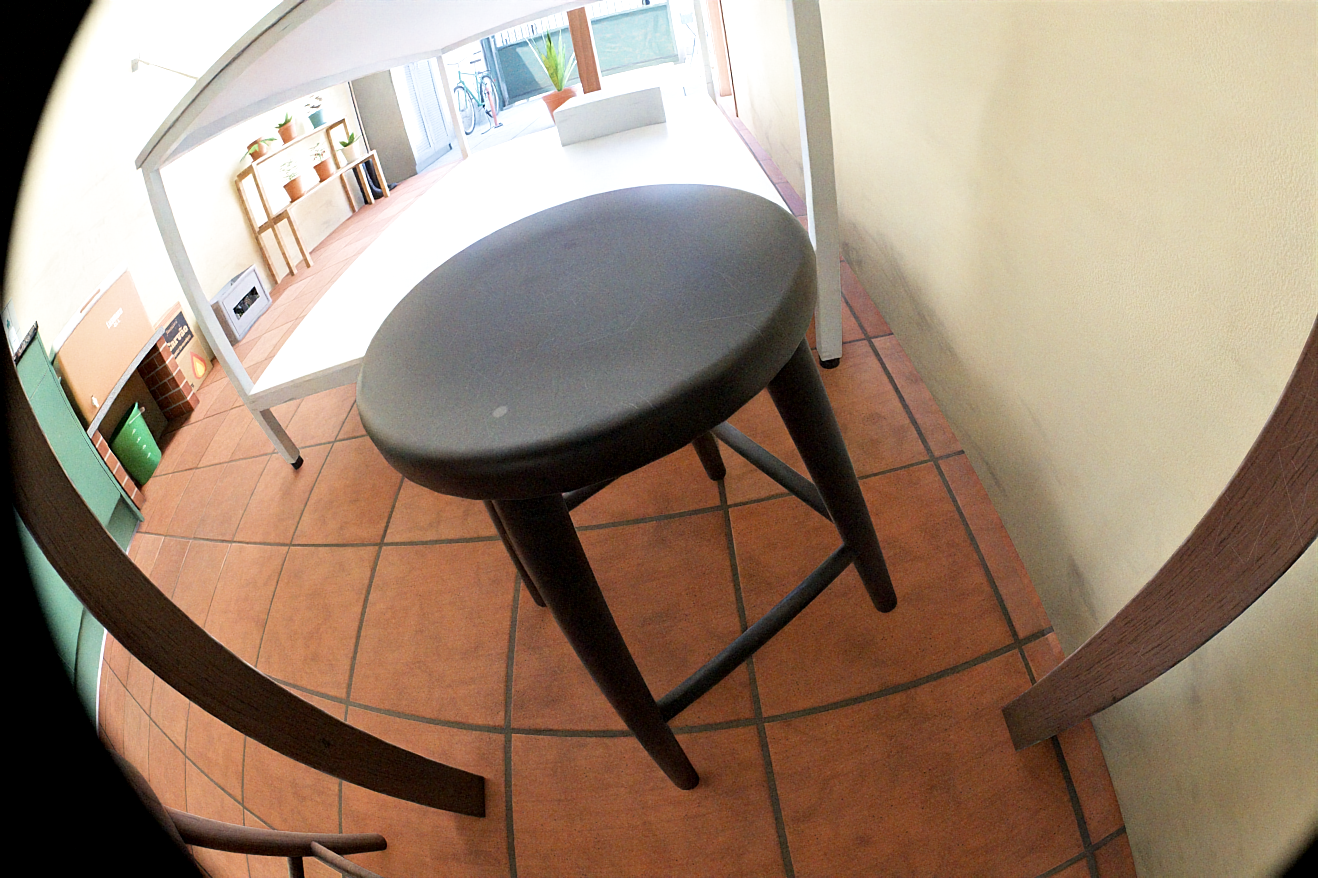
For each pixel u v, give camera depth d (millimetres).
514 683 489
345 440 893
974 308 591
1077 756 322
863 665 480
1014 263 476
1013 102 391
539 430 179
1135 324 307
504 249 336
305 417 986
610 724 450
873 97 738
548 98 3478
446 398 205
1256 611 163
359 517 712
